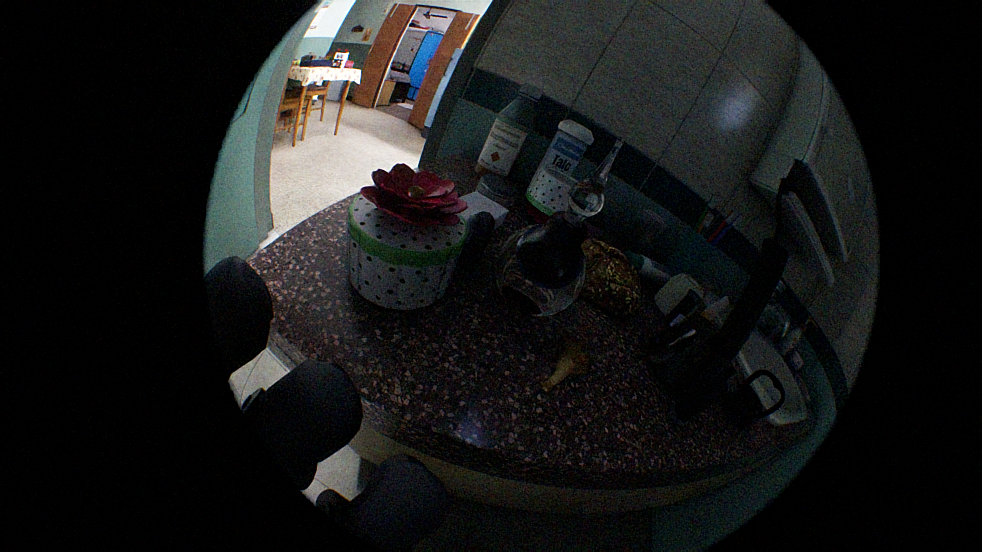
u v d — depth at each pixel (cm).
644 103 39.3
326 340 9.8
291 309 9.4
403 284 13.0
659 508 61.0
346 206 18.4
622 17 30.9
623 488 15.5
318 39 127.2
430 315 15.1
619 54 35.1
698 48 31.4
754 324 17.2
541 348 17.5
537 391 14.4
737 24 24.9
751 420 17.7
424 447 11.8
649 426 15.3
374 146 214.6
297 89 141.0
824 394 30.2
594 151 44.9
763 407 22.6
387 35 253.6
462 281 19.1
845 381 21.4
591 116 41.7
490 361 14.7
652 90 37.8
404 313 14.2
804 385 38.1
